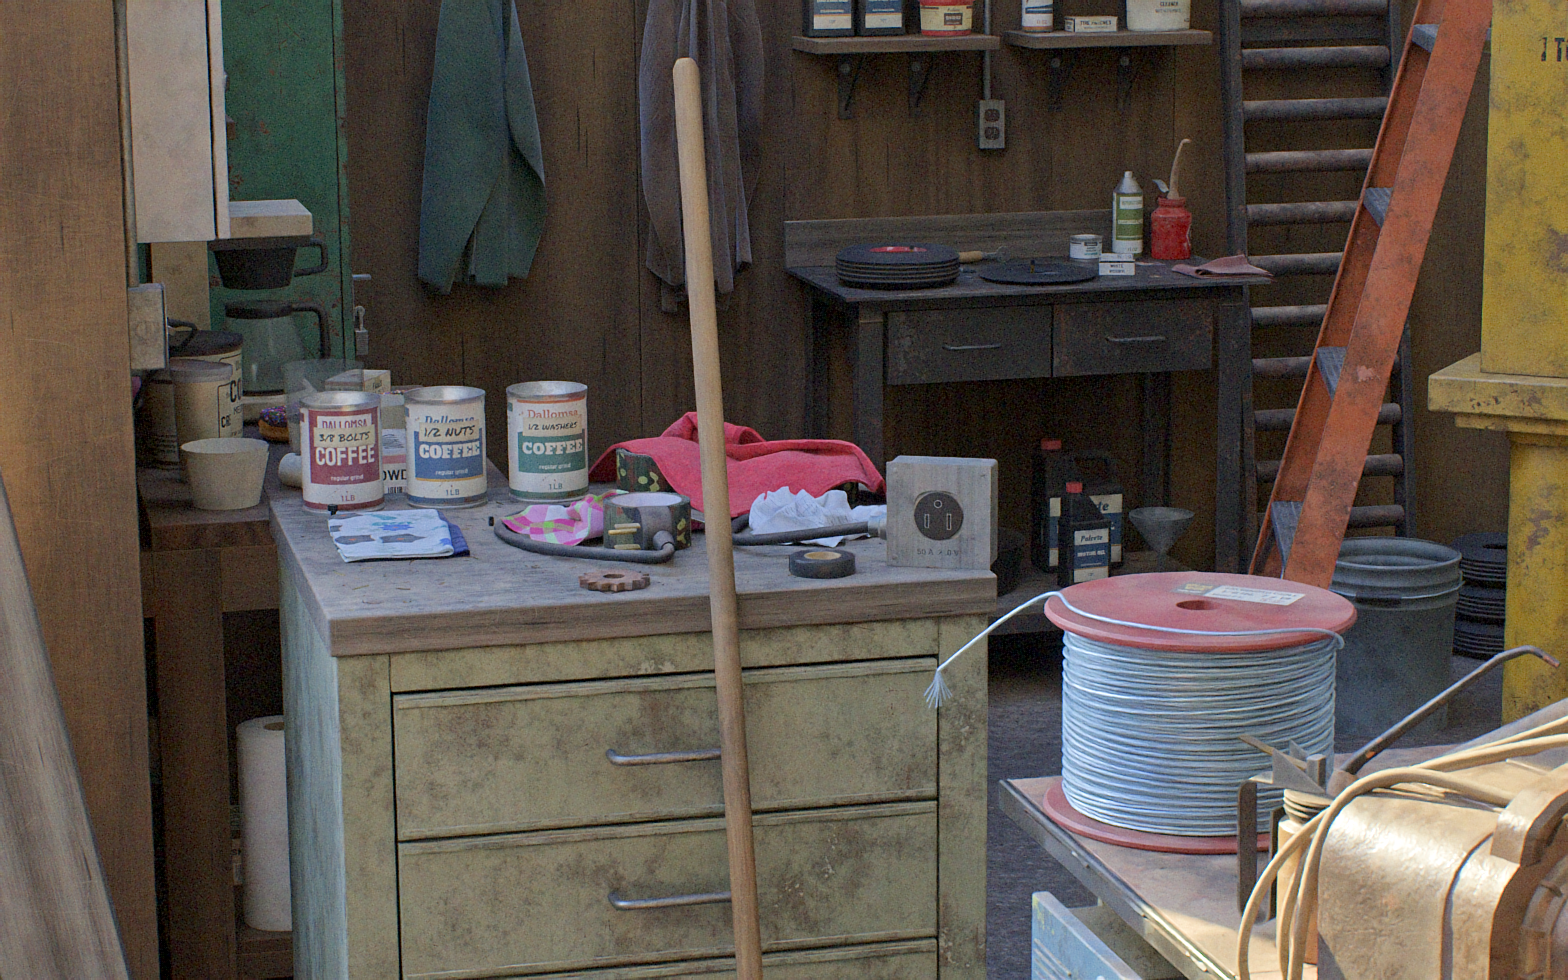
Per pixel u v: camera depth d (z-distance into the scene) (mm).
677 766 3601
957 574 3647
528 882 3585
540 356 6977
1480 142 7410
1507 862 2068
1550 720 2321
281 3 5540
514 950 3595
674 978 3647
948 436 7233
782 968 3676
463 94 6726
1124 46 6934
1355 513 7254
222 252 5042
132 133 4174
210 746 4377
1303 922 2213
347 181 5626
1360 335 5420
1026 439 7279
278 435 4885
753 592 3579
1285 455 6007
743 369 7091
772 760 3627
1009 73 7112
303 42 5561
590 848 3595
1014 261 7117
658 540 3675
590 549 3700
